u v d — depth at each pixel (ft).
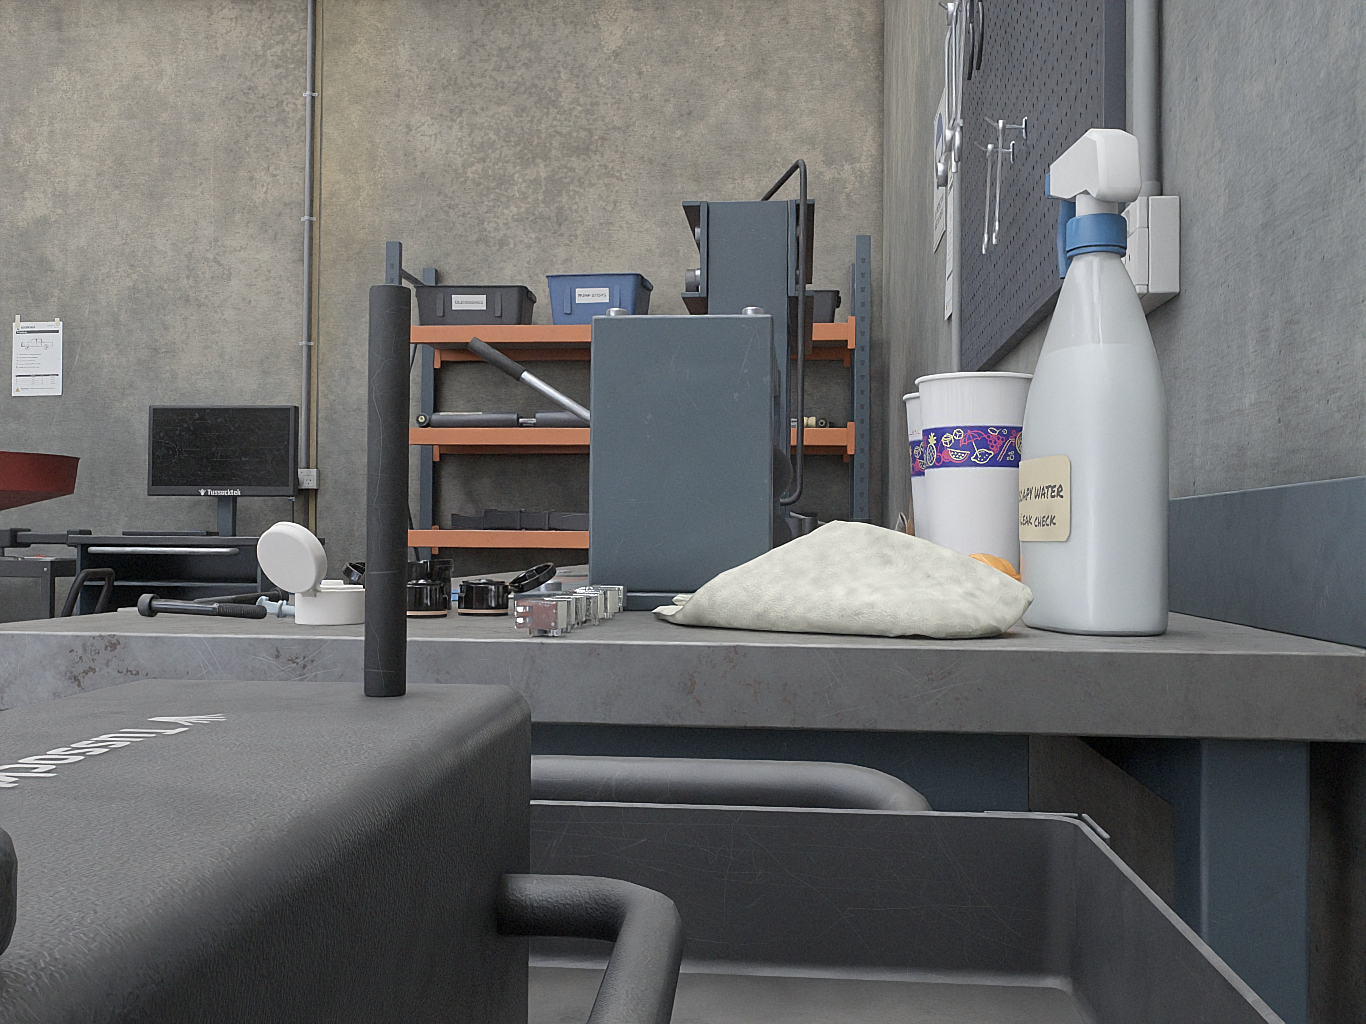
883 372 16.246
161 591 16.747
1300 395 2.560
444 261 17.134
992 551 3.112
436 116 17.183
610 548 2.960
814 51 16.725
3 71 17.774
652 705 2.038
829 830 1.415
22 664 2.138
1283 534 2.352
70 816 0.566
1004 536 3.118
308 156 17.268
